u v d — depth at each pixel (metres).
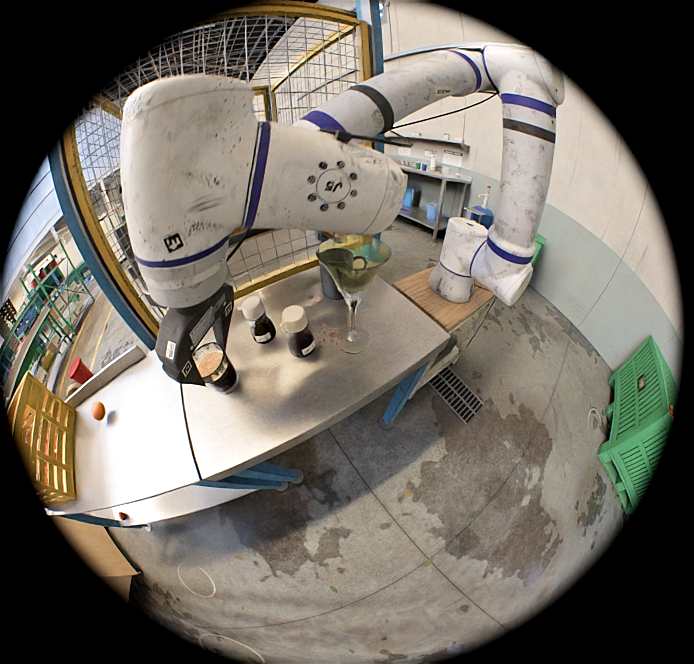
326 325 0.477
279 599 0.362
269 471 0.496
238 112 0.067
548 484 0.572
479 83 0.123
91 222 0.155
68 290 1.437
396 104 0.171
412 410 1.044
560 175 0.796
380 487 0.793
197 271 0.141
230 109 0.060
